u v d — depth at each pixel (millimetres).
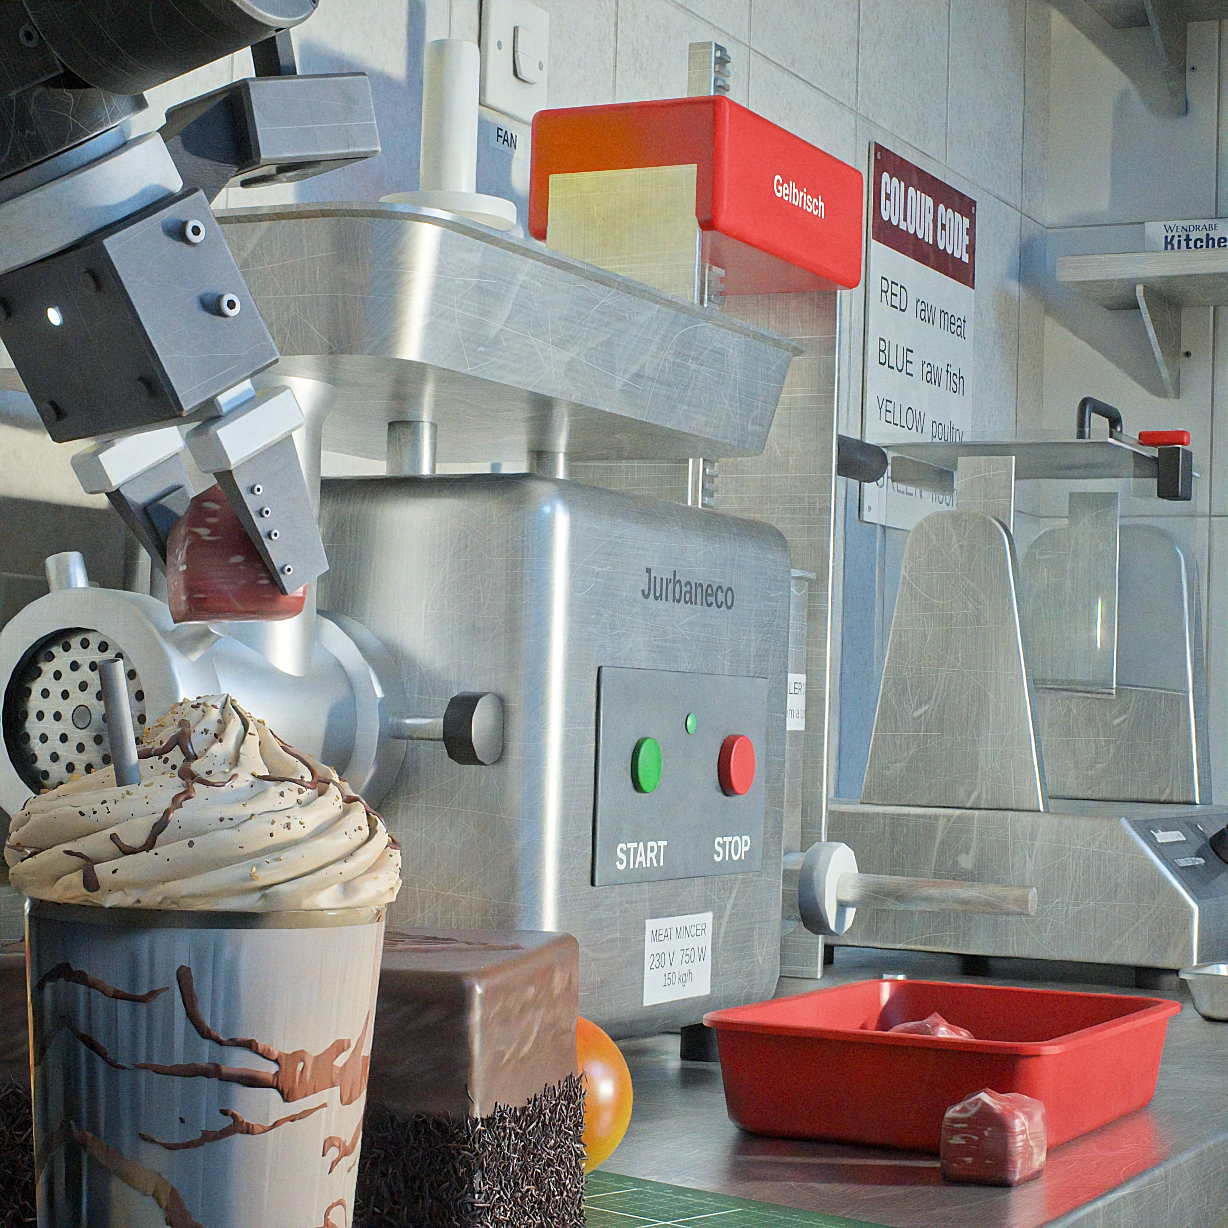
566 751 1157
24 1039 800
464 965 783
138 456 710
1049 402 2965
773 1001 1190
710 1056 1356
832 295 1709
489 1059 777
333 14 1643
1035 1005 1276
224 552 684
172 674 1018
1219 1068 1391
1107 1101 1157
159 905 579
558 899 1153
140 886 581
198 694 1028
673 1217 909
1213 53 2899
